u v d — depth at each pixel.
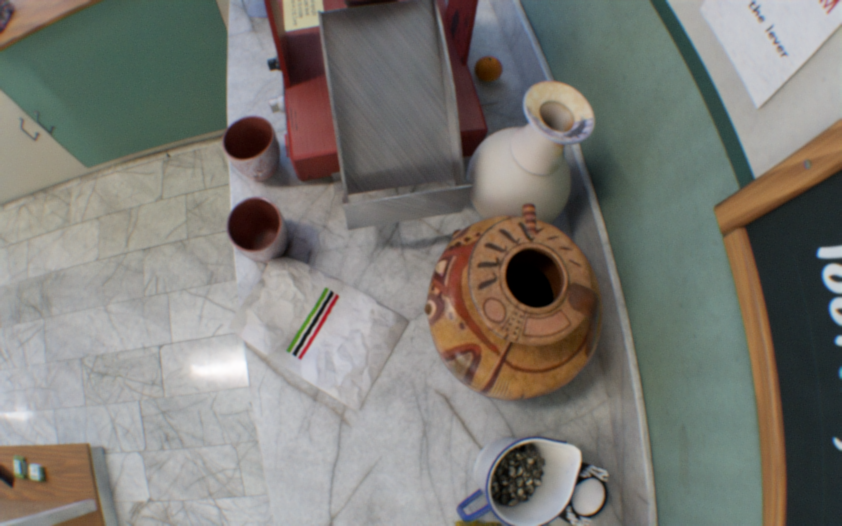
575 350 0.538
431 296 0.558
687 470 0.499
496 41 0.839
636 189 0.556
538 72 0.735
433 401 0.699
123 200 1.621
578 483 0.604
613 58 0.526
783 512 0.297
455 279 0.546
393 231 0.751
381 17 0.563
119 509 1.385
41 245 1.578
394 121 0.621
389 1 0.577
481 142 0.719
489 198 0.636
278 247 0.666
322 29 0.545
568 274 0.472
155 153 1.663
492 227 0.485
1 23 0.794
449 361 0.552
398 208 0.625
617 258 0.642
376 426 0.689
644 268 0.572
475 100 0.699
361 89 0.599
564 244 0.483
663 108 0.454
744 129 0.333
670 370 0.536
